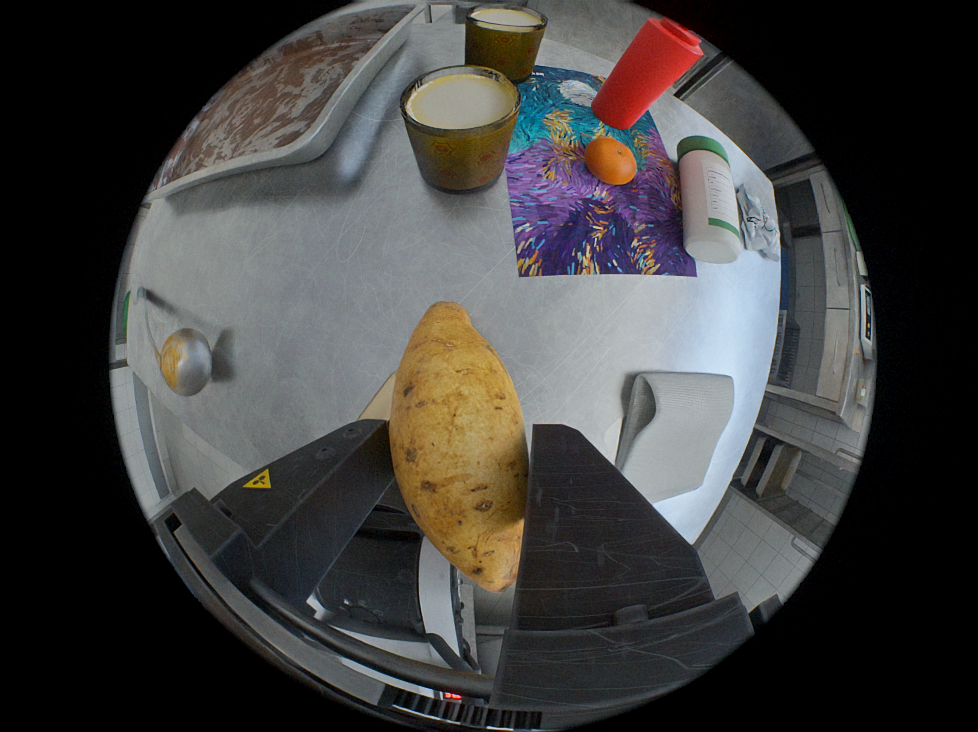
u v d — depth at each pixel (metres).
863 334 0.336
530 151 0.216
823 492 0.538
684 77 0.552
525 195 0.222
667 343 0.252
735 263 0.250
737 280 0.253
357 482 0.078
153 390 0.197
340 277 0.219
